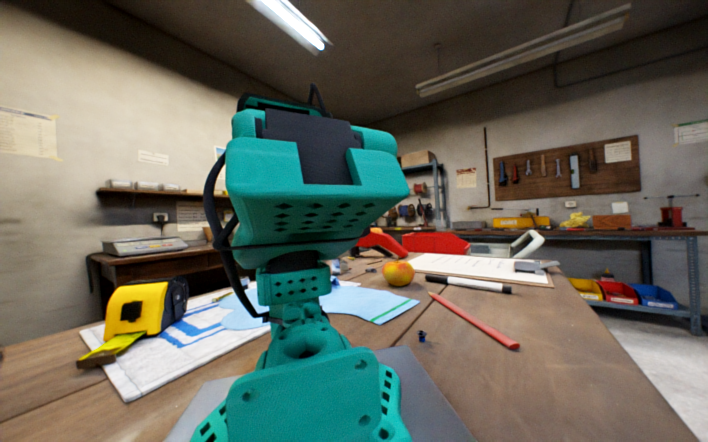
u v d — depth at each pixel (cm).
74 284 118.5
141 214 141.2
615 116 187.7
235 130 6.6
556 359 18.4
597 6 149.5
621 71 184.5
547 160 212.3
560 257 212.1
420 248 85.0
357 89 234.4
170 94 156.6
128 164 137.6
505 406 14.1
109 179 121.1
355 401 8.2
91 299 123.0
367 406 8.4
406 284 39.2
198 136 169.5
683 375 103.5
